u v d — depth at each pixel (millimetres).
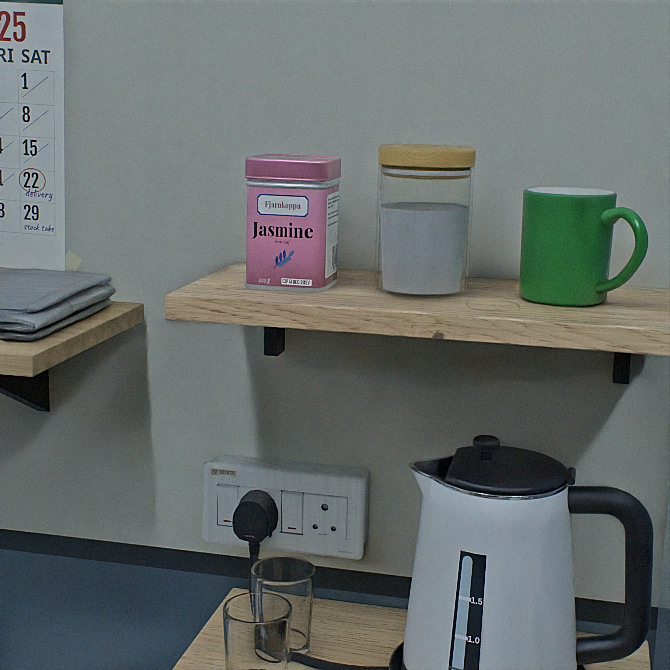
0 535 1306
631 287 1077
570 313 945
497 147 1090
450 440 1161
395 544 1198
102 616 1297
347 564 1215
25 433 1271
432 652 982
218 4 1123
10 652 1335
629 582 985
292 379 1186
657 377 1101
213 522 1192
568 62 1060
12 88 1188
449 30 1078
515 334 921
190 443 1228
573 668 999
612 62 1051
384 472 1184
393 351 1155
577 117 1068
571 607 991
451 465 996
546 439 1138
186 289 1010
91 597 1295
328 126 1123
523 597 952
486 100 1084
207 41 1133
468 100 1087
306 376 1182
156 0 1136
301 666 1083
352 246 1142
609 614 1160
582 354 1112
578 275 962
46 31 1168
